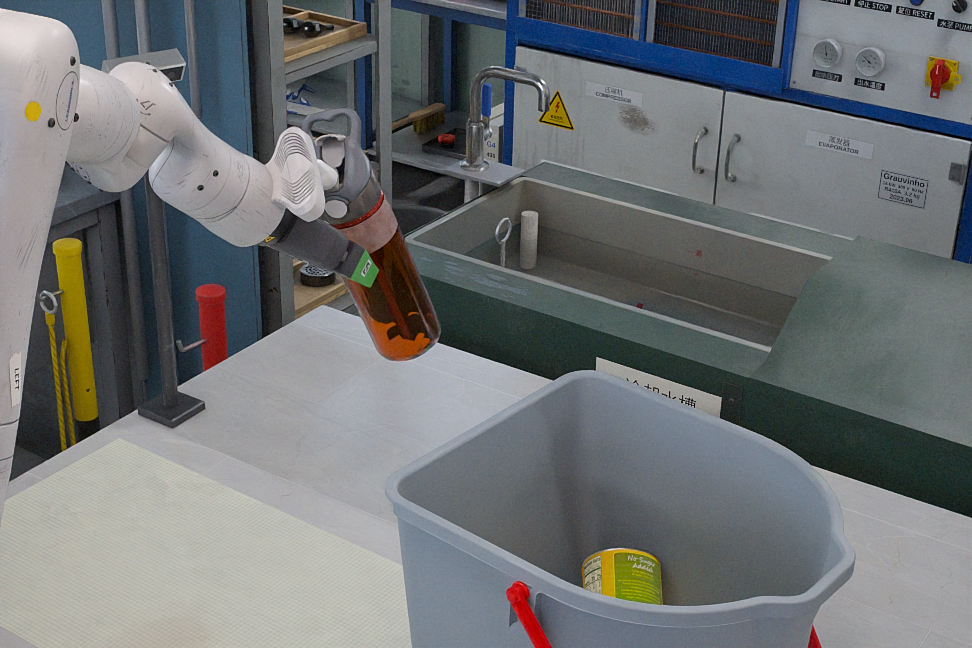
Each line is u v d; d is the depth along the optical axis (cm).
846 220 343.3
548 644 115.9
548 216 250.3
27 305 89.1
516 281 214.3
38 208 87.5
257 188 128.7
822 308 195.1
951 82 317.1
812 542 128.1
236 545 162.0
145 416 185.6
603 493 147.7
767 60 346.4
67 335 234.3
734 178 355.3
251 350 202.4
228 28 230.9
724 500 137.9
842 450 186.1
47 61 85.2
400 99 506.9
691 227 235.1
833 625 152.0
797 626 116.7
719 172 357.6
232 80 234.5
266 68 239.4
